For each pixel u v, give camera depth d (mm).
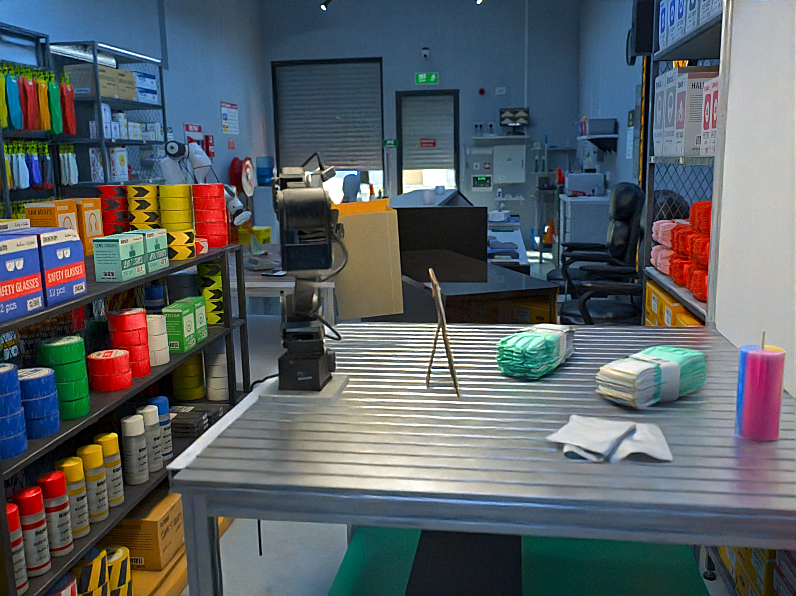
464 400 1496
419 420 1388
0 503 1543
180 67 8388
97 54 6289
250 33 10743
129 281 2098
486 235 3893
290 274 1219
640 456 1202
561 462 1185
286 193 1192
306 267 1206
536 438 1289
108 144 6653
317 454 1238
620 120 7008
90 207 2718
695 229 2657
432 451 1240
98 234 2773
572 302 4124
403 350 1894
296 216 1187
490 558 1726
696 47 2843
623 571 1996
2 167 4680
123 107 6662
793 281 1477
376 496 1107
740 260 1829
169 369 2337
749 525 1036
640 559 2053
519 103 10942
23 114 5214
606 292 3776
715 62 3876
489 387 1577
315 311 1444
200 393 3021
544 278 8190
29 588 1688
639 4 4822
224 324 2867
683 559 2049
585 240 7018
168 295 2955
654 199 3763
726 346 1872
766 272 1638
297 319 1524
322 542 2643
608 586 1928
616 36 7269
